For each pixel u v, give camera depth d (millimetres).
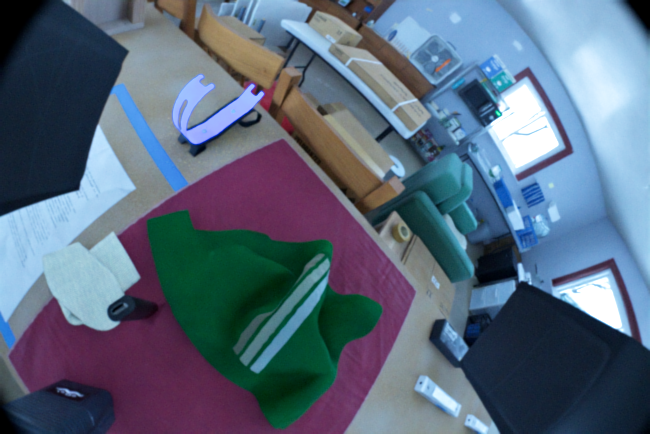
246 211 308
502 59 1604
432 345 436
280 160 377
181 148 275
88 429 51
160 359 174
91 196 172
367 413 290
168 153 260
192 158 283
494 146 2406
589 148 1437
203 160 293
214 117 299
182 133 249
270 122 398
